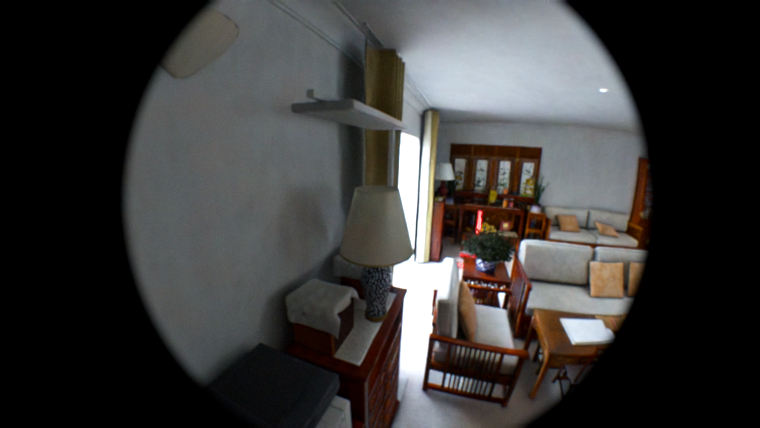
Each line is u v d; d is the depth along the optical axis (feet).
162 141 1.652
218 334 2.264
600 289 7.414
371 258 3.035
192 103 1.854
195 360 1.956
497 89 7.602
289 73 2.974
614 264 7.569
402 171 12.539
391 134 4.324
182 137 1.816
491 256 7.759
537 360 6.589
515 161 16.311
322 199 4.051
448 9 3.242
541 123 14.677
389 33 4.145
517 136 16.105
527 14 3.078
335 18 3.411
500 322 6.619
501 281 7.642
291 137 3.174
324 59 3.665
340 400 2.318
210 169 2.115
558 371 5.571
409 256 3.294
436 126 11.600
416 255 13.326
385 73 4.535
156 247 1.666
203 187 2.063
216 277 2.251
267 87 2.661
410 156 12.243
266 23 2.468
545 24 3.255
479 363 5.349
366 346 3.162
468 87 7.648
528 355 4.710
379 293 3.490
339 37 3.841
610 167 14.355
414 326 8.346
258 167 2.689
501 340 5.899
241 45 2.223
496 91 7.871
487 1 2.921
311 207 3.771
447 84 7.451
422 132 12.505
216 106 2.087
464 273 8.157
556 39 3.680
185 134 1.839
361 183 5.554
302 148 3.421
